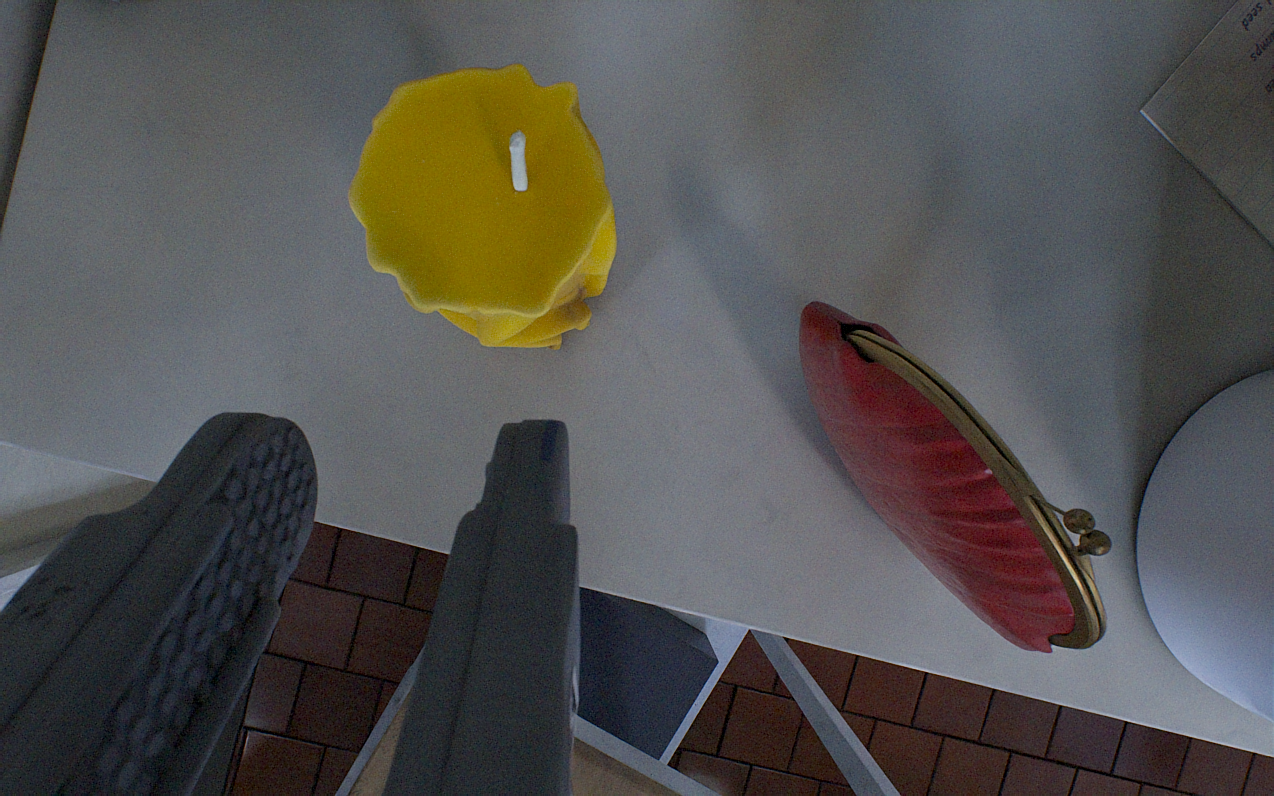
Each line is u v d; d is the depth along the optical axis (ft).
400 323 0.939
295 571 3.788
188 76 0.905
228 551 0.292
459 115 0.454
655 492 0.975
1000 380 1.001
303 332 0.931
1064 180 0.993
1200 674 0.991
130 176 0.906
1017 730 4.127
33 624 0.221
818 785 4.059
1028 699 4.122
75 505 1.343
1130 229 1.003
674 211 0.957
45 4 0.994
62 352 0.912
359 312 0.935
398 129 0.452
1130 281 1.007
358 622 3.855
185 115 0.907
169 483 0.281
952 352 0.994
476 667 0.213
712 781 4.012
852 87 0.965
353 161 0.924
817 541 0.995
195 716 0.269
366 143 0.452
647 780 1.250
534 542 0.257
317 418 0.938
